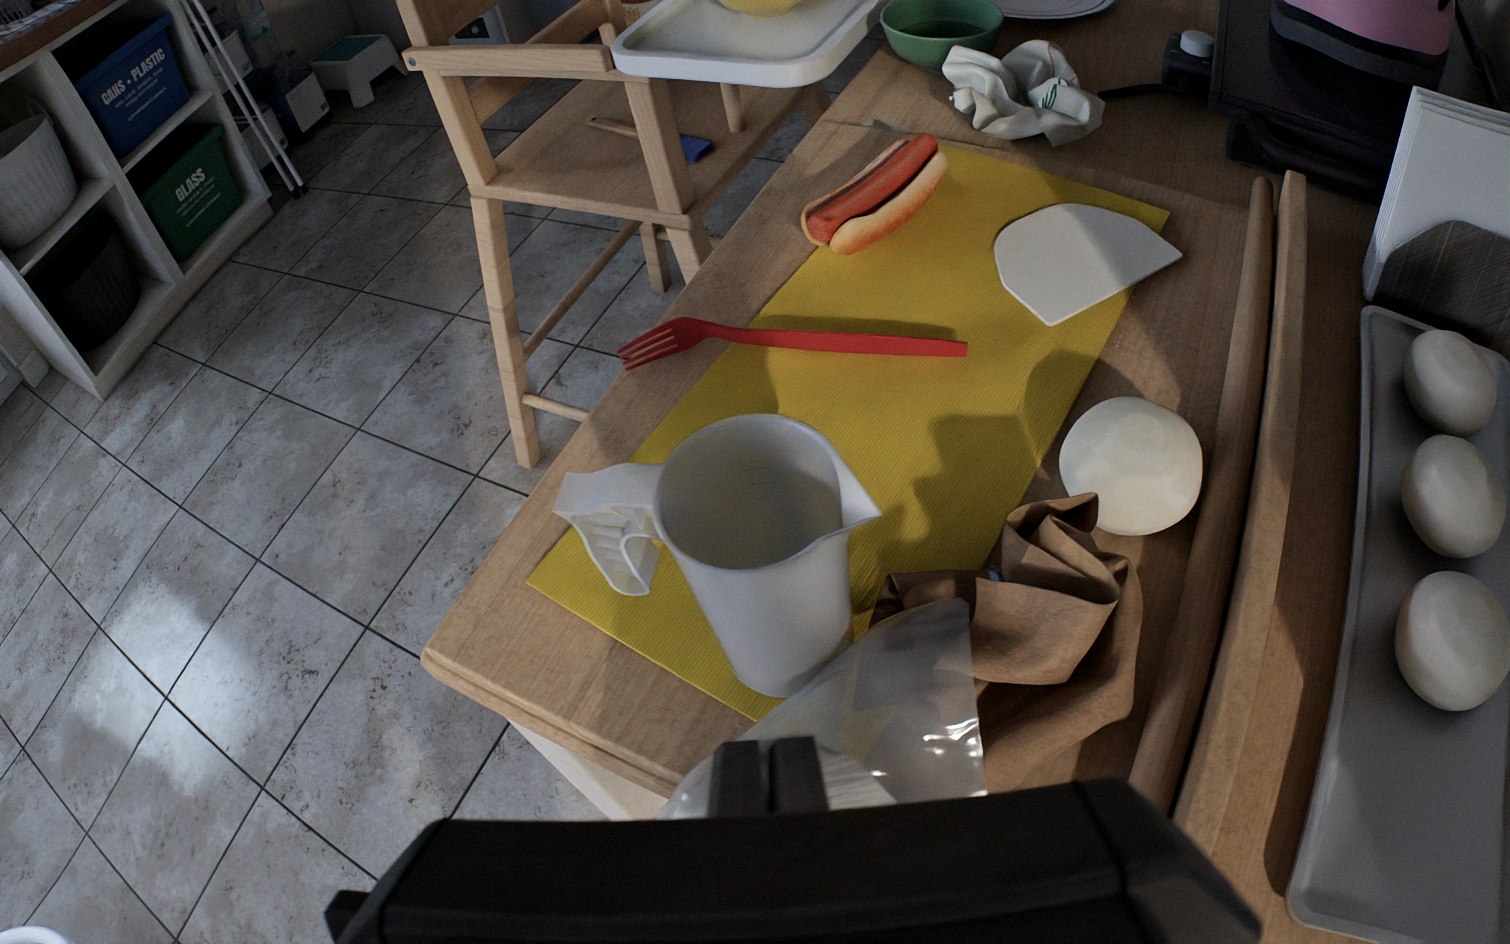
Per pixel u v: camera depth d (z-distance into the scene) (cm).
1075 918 8.3
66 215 165.7
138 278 209.6
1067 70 67.6
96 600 150.7
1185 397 47.2
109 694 135.7
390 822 116.3
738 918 8.6
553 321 141.2
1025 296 52.6
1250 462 41.9
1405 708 35.2
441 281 191.2
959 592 39.7
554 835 10.4
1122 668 35.1
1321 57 61.4
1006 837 9.7
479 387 167.7
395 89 266.7
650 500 32.8
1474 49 61.3
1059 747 34.5
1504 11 62.7
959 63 68.0
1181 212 56.8
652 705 41.0
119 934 105.7
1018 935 8.2
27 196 154.9
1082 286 52.5
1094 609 33.6
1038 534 37.3
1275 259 51.4
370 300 192.1
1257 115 55.8
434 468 156.7
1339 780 34.1
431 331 180.8
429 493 153.3
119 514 165.0
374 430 165.4
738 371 52.6
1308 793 34.4
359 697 129.8
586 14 114.6
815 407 50.1
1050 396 48.1
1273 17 64.7
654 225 158.6
